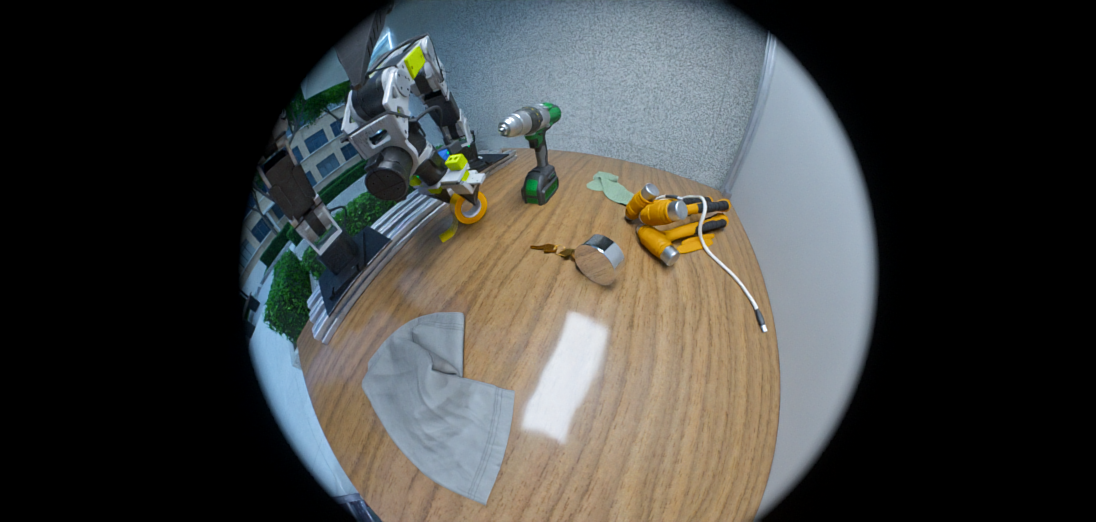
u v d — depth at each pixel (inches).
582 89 38.04
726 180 19.28
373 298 10.97
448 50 31.88
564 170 22.50
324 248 8.07
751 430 4.81
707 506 2.82
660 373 8.00
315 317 7.96
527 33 26.50
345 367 7.21
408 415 5.75
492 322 10.10
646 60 25.37
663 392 7.38
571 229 14.82
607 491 4.62
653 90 31.18
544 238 14.23
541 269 12.37
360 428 5.03
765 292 10.28
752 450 4.01
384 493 2.87
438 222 16.52
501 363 8.68
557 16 20.86
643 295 10.92
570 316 10.28
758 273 11.54
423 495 3.66
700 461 4.71
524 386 7.98
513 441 6.30
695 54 18.39
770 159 10.07
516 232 14.79
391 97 4.05
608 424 6.73
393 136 5.56
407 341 8.11
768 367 6.78
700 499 3.26
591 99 39.68
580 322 10.04
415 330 9.02
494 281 11.86
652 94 32.16
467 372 8.29
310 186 4.91
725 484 3.33
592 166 23.43
